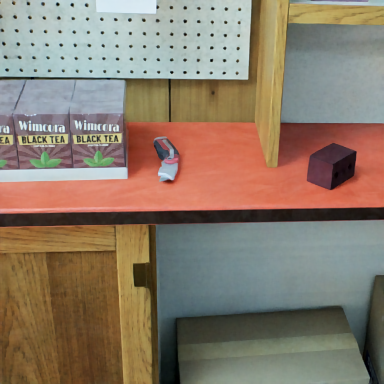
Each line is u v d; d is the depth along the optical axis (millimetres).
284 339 1559
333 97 1426
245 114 1428
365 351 1717
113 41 1298
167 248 1544
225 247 1564
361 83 1420
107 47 1302
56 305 1203
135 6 1186
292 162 1283
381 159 1319
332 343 1558
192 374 1446
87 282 1189
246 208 1136
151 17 1287
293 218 1157
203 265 1579
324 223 1571
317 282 1648
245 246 1570
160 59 1327
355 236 1600
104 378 1296
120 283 1194
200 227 1530
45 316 1211
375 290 1630
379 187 1219
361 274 1655
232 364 1479
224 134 1372
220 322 1596
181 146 1312
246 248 1573
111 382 1303
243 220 1145
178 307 1625
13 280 1167
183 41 1317
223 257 1576
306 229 1572
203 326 1580
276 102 1196
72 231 1133
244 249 1574
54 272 1171
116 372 1293
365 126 1452
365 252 1626
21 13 1251
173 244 1541
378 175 1260
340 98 1430
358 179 1241
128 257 1171
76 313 1217
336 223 1575
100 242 1150
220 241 1554
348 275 1651
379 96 1440
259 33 1343
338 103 1434
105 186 1160
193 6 1288
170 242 1537
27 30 1266
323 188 1203
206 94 1395
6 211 1078
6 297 1181
